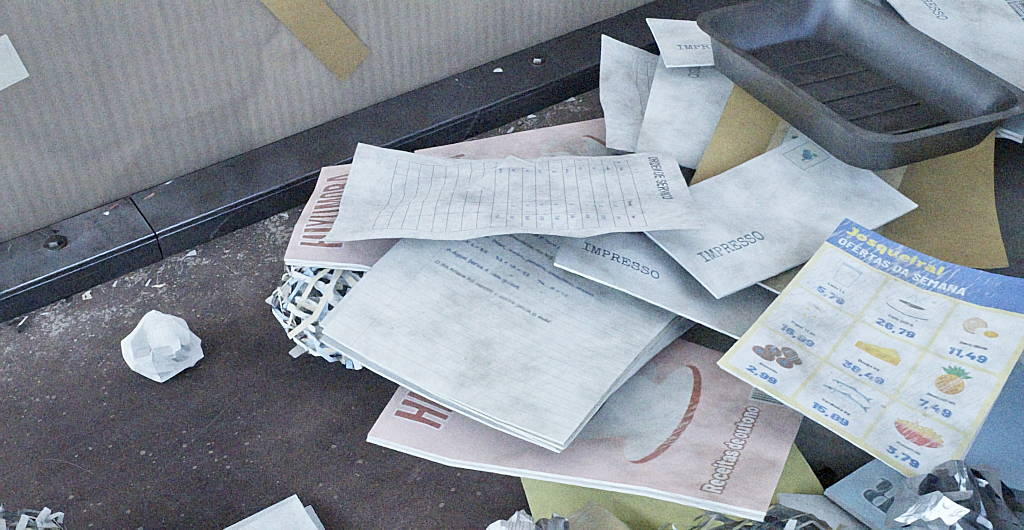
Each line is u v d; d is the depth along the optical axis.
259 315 0.961
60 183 1.058
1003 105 0.846
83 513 0.798
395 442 0.727
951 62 0.889
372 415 0.843
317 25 1.101
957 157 0.920
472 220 0.796
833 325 0.716
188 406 0.877
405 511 0.763
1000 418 0.738
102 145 1.057
